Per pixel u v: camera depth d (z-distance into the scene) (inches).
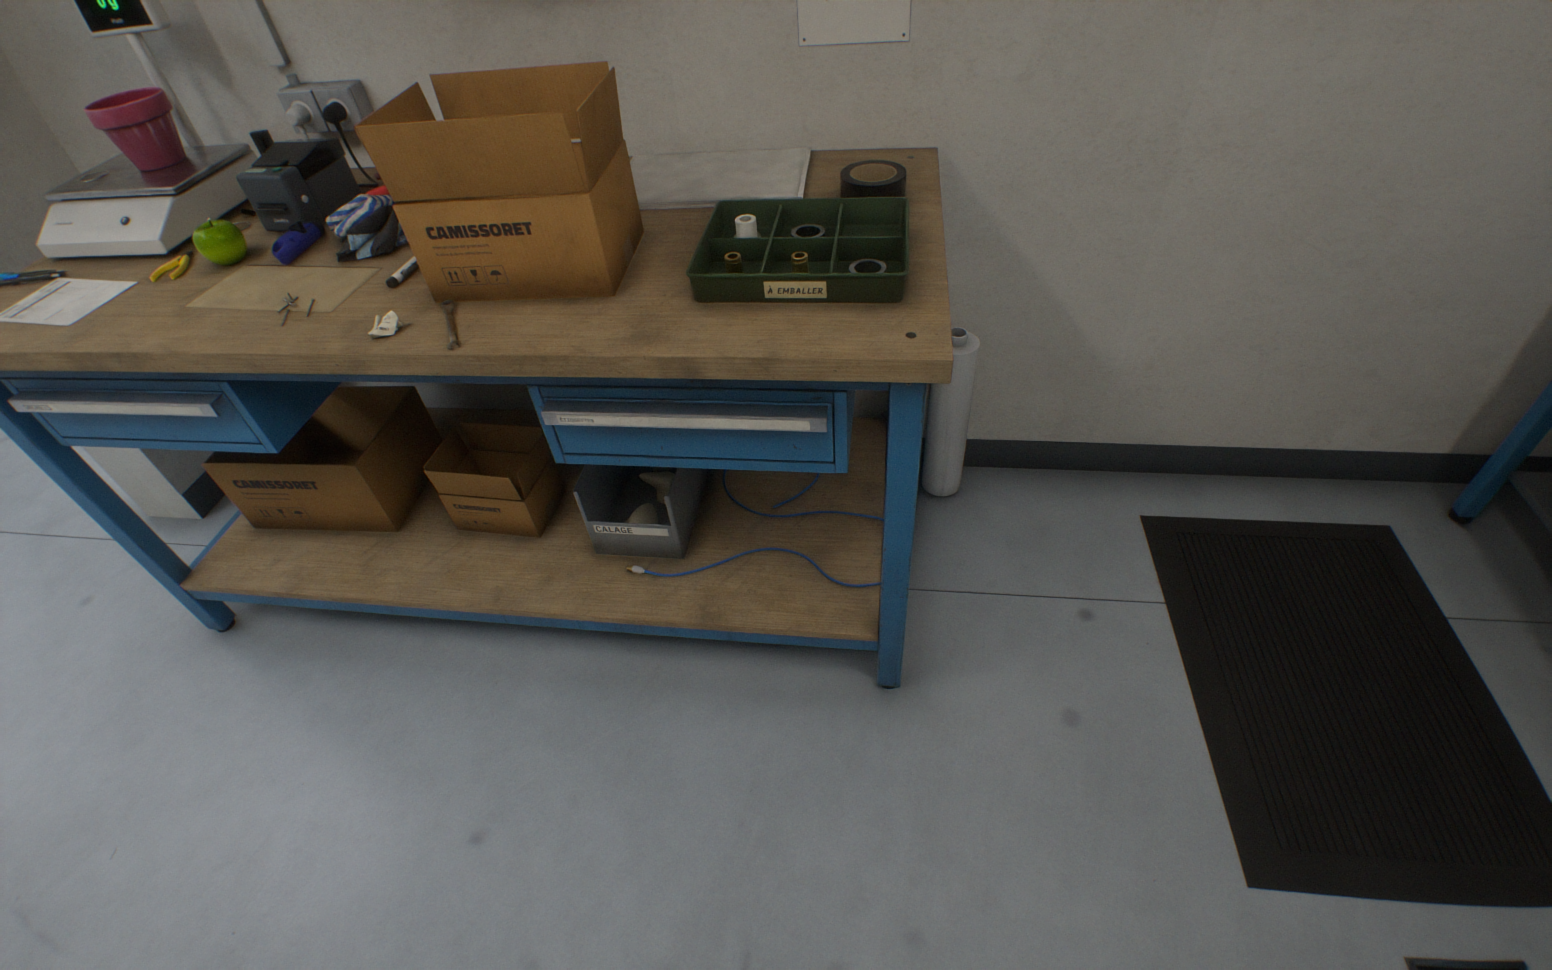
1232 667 60.57
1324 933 46.98
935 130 57.16
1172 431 74.29
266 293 48.50
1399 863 48.98
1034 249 62.87
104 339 45.84
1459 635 61.52
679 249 48.10
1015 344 69.71
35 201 65.92
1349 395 68.56
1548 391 60.13
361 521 68.73
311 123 61.00
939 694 61.69
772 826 54.92
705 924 50.42
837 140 58.71
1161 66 51.95
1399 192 55.54
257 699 66.32
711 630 59.83
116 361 45.12
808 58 54.75
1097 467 78.70
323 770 60.80
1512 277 58.73
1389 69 50.04
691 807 56.42
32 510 88.34
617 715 62.58
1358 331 63.96
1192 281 62.89
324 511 68.23
